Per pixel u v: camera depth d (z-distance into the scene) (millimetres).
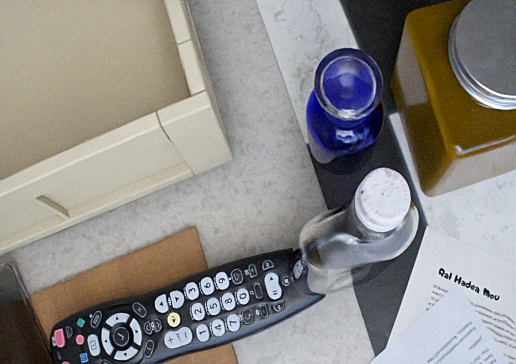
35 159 487
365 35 493
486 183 454
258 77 496
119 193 461
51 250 482
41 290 476
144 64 495
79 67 502
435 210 454
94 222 483
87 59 502
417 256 447
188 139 401
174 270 463
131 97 489
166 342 421
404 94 434
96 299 465
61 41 510
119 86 493
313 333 445
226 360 444
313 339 444
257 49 502
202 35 510
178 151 436
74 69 502
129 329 427
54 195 424
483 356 423
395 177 304
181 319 425
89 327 427
